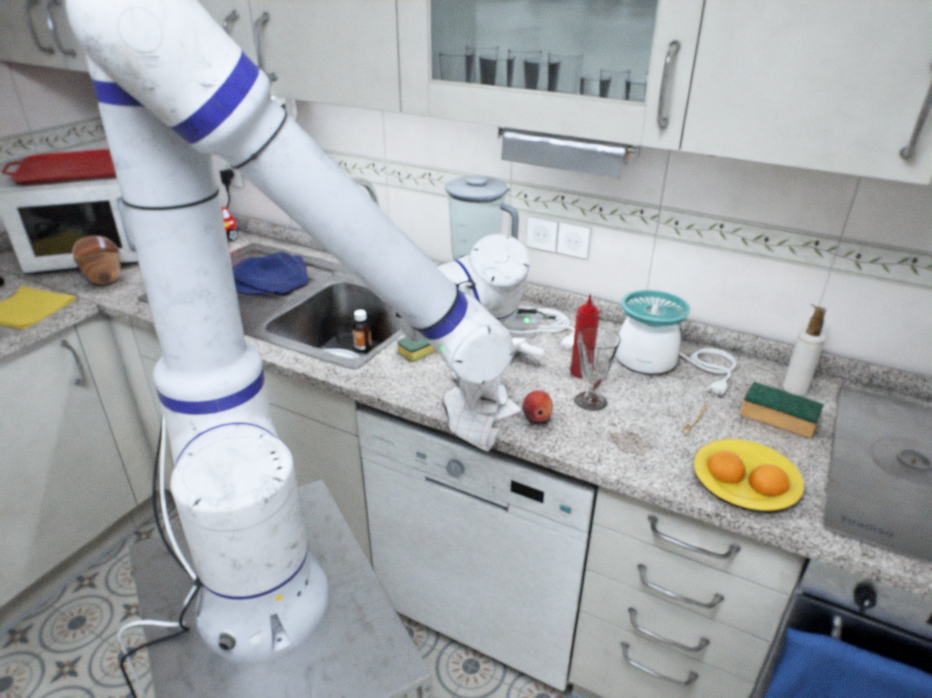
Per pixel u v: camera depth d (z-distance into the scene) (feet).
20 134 7.124
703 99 3.829
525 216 5.953
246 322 5.929
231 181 7.452
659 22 3.750
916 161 3.486
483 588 5.617
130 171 2.653
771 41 3.540
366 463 5.569
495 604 5.643
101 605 6.895
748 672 4.658
